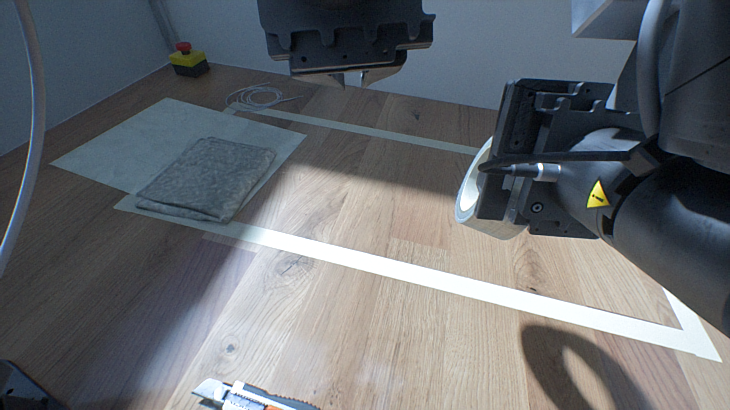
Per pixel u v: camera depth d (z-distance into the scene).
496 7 0.636
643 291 0.442
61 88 0.650
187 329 0.373
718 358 0.380
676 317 0.416
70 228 0.469
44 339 0.358
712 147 0.085
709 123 0.082
